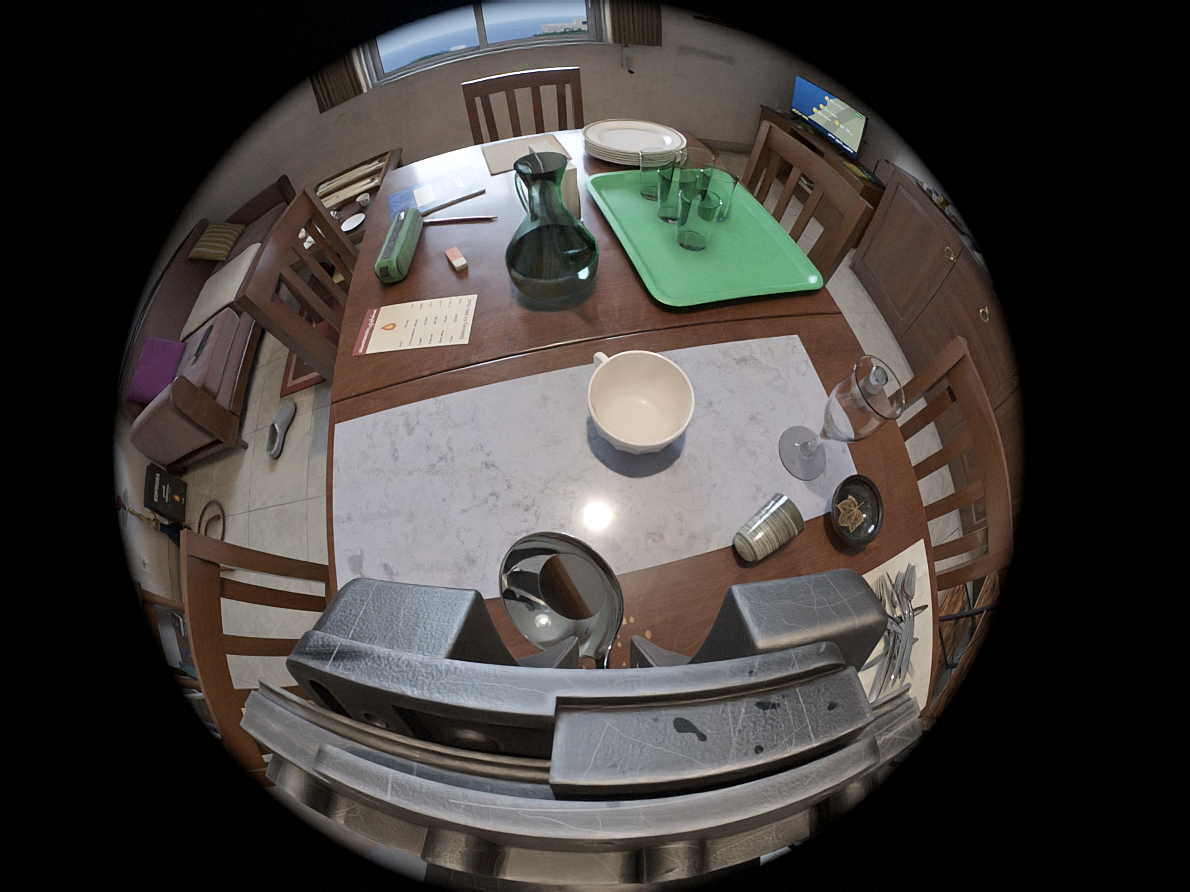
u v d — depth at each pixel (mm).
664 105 1728
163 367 978
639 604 416
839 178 506
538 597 163
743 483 457
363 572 440
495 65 1305
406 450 496
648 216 643
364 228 1211
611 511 455
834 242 608
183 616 917
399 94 1315
